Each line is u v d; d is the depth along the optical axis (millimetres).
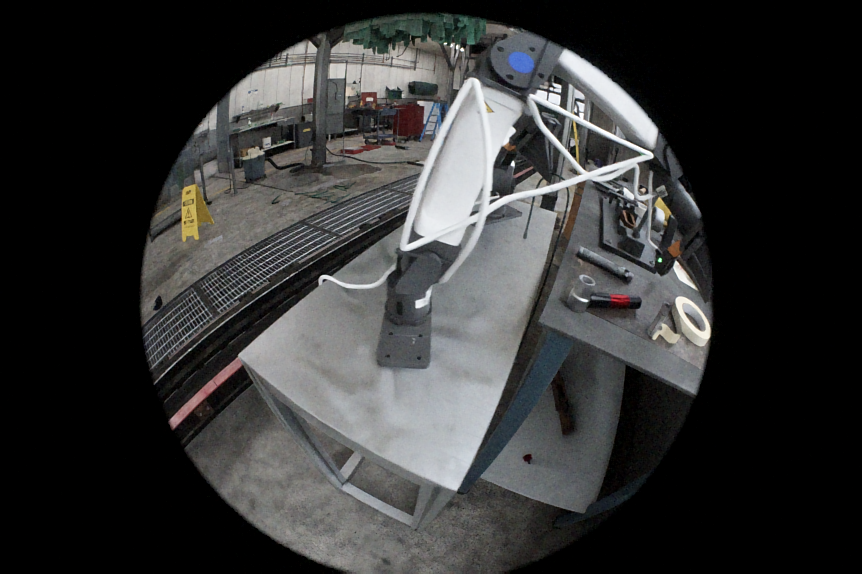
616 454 902
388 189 3338
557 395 960
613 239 553
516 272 568
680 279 487
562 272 442
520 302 494
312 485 871
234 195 3299
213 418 985
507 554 674
